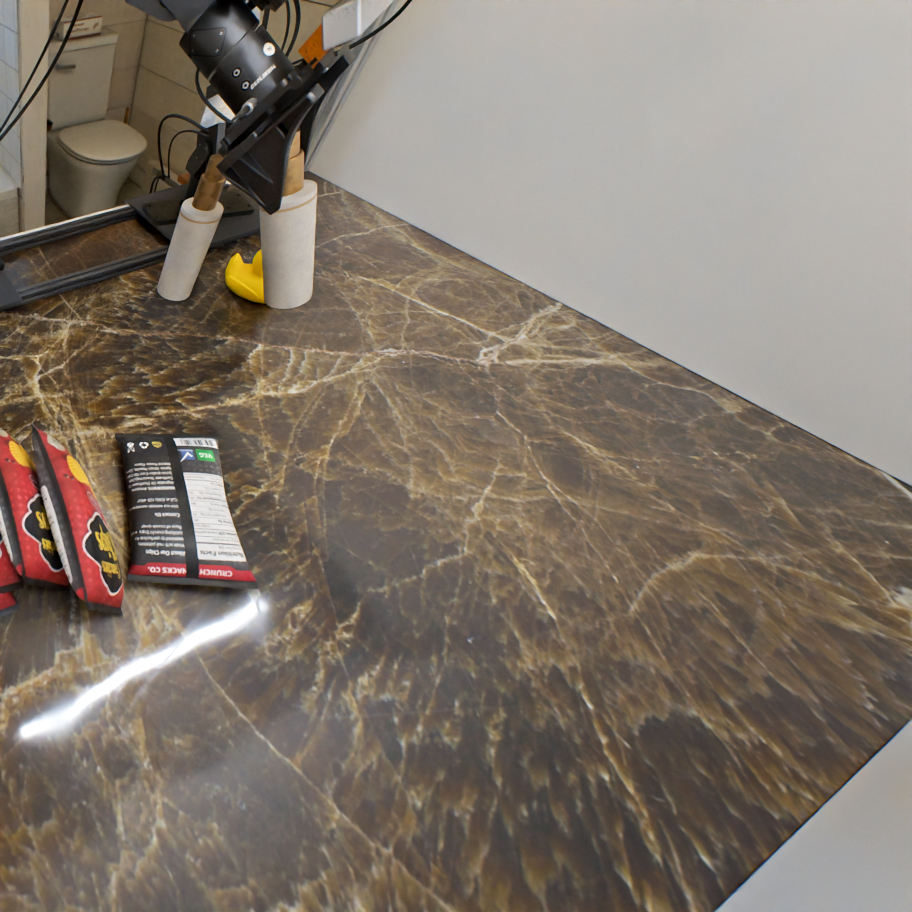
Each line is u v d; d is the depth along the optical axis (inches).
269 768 12.55
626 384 20.49
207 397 21.11
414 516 16.98
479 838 11.49
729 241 18.78
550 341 22.41
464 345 22.50
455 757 12.52
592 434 18.90
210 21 15.01
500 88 23.67
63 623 15.16
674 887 10.82
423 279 25.97
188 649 14.50
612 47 19.94
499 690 13.44
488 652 14.08
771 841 11.23
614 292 22.24
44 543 13.52
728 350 19.67
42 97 61.20
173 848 11.63
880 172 15.58
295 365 22.15
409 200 29.30
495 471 18.02
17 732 13.32
